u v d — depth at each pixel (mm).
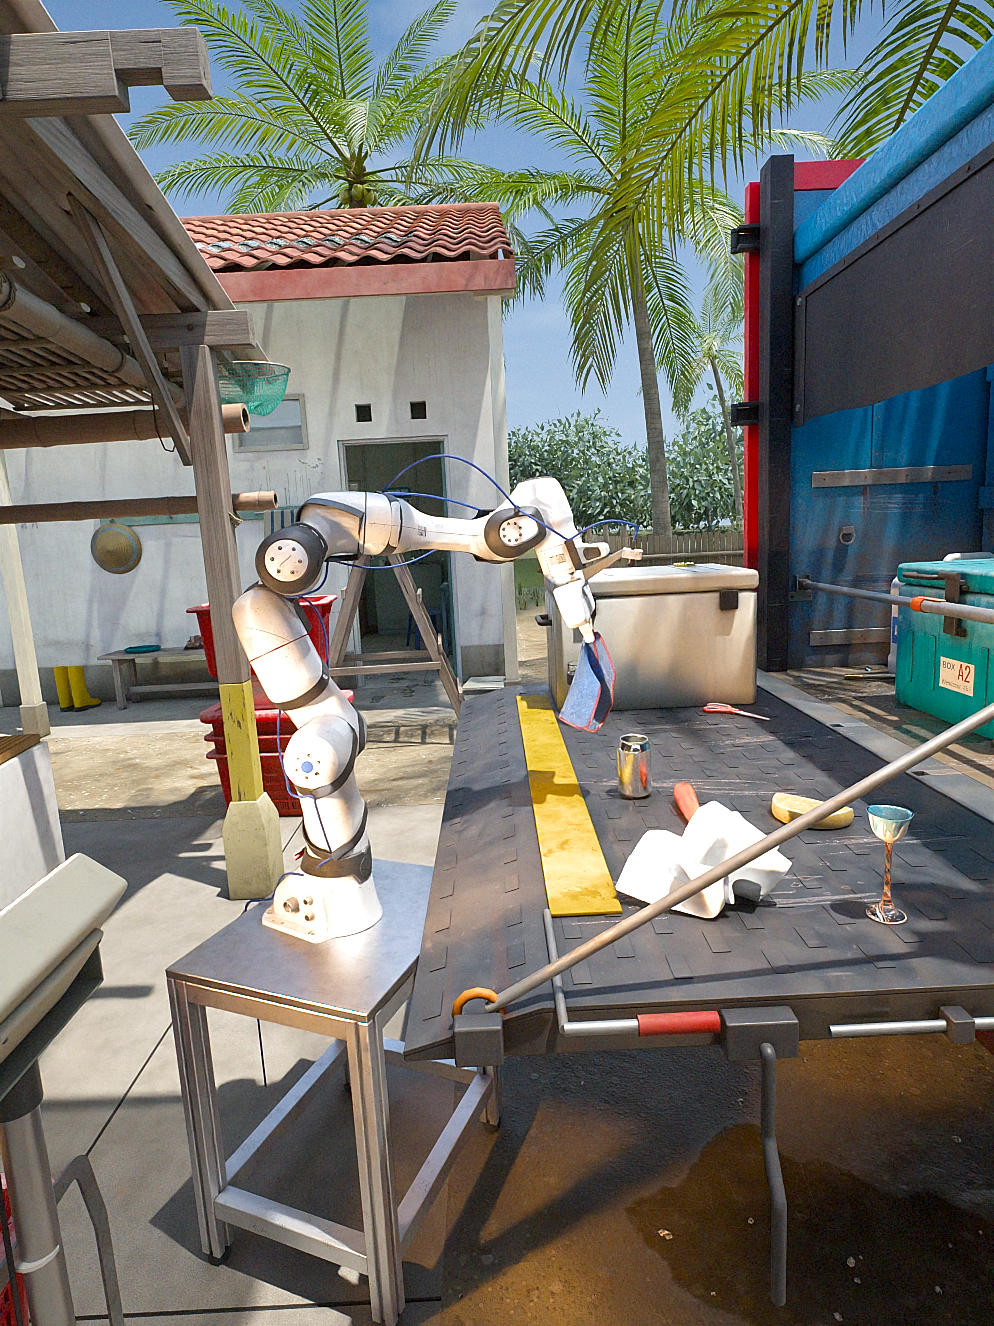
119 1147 1623
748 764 1645
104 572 6212
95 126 1797
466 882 1221
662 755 1736
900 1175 1458
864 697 2183
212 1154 1316
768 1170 810
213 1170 1319
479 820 1465
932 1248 1311
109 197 1892
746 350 2594
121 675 6009
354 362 5968
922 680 1983
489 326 4834
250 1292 1295
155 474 6089
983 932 953
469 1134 1476
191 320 2442
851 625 2616
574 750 1812
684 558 7135
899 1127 1572
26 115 1526
